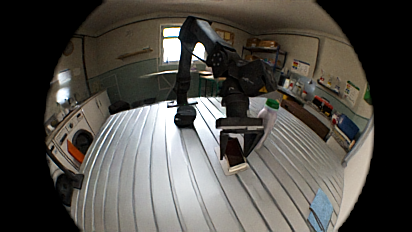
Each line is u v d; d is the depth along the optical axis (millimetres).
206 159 270
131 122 362
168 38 1452
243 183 202
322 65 620
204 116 437
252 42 1672
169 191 173
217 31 1559
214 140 319
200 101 577
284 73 1350
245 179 210
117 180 153
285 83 1338
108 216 66
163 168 218
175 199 168
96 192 93
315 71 819
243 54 2171
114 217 74
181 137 334
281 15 540
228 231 109
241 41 1880
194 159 253
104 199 96
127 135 293
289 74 1365
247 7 695
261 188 186
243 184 201
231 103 196
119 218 79
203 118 429
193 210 145
